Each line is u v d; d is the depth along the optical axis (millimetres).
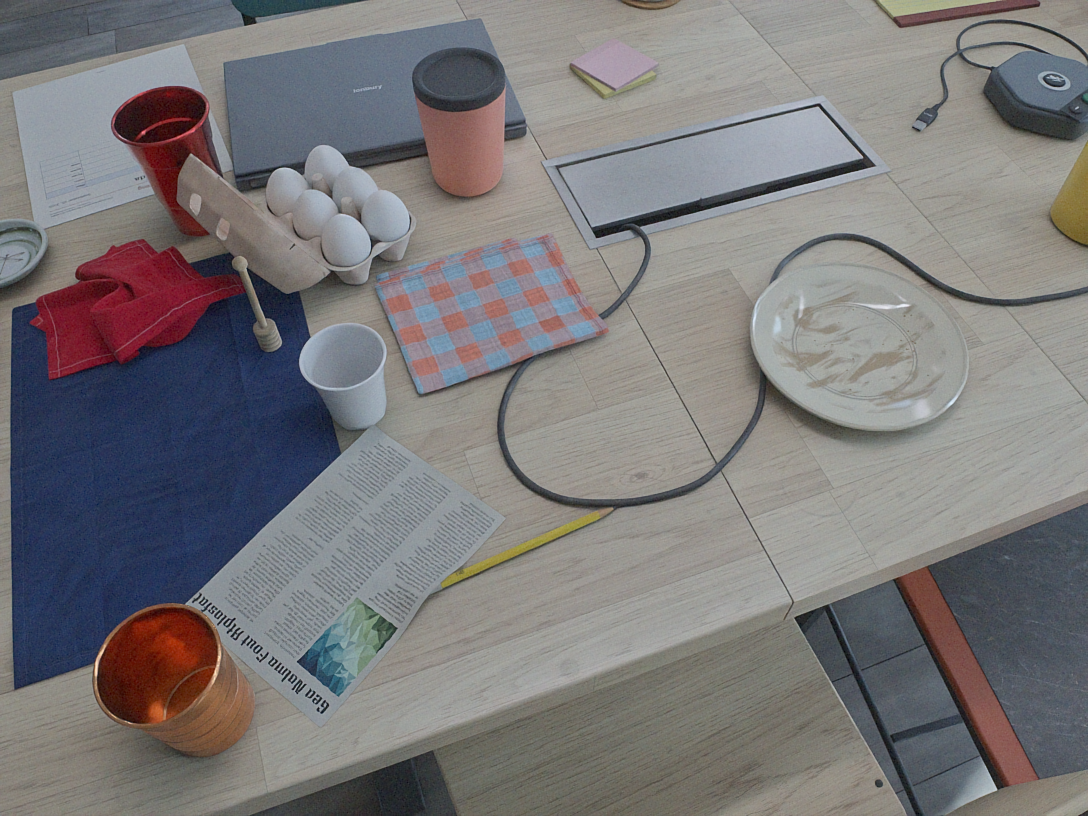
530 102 1018
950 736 1306
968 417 753
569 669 628
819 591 661
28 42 2431
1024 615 948
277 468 727
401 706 613
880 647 1389
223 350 802
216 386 778
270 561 676
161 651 587
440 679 624
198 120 848
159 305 781
